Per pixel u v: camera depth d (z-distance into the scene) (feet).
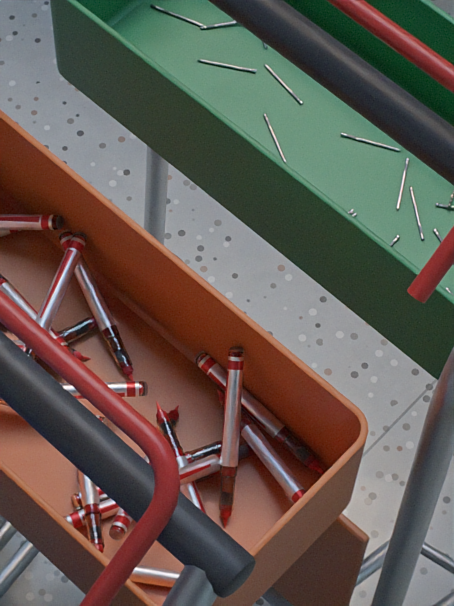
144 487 2.951
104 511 3.754
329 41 3.448
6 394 3.062
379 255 3.756
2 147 4.002
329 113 4.348
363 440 3.485
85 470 3.000
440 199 4.224
